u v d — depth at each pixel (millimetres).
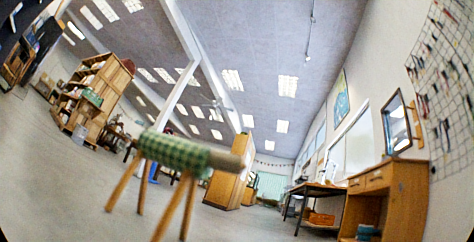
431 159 516
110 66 2756
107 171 1651
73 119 2042
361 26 2024
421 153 656
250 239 1251
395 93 1156
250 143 3907
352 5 1842
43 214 173
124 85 3245
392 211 510
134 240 513
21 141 343
